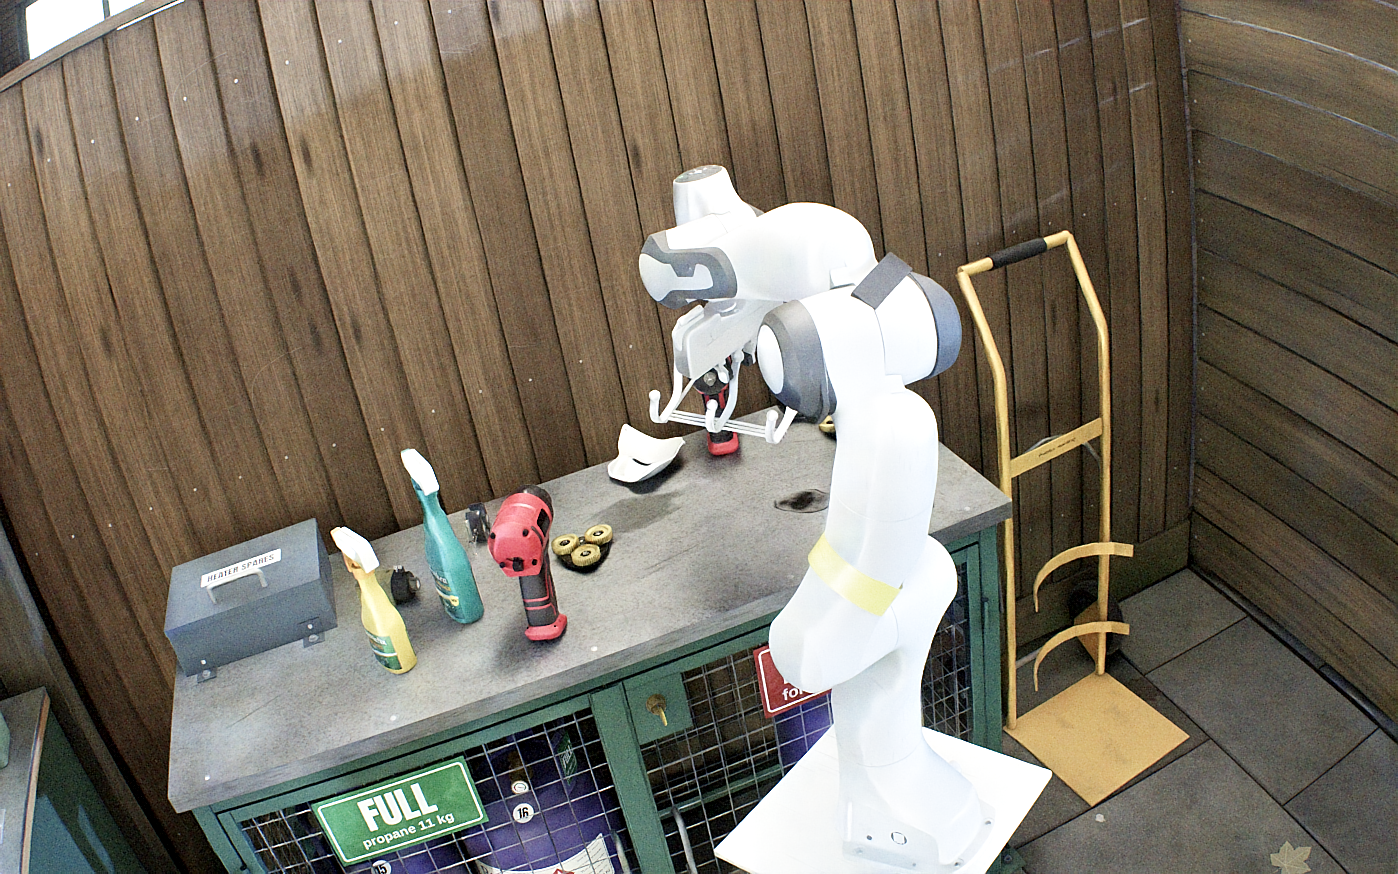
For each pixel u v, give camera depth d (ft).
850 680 4.460
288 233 6.180
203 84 5.640
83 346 5.897
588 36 6.372
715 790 8.376
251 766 5.026
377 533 7.097
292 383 6.537
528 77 6.339
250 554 6.207
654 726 5.800
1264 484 8.564
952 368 8.176
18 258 5.511
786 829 4.855
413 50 6.034
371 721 5.229
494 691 5.303
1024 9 7.251
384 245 6.410
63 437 6.063
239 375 6.390
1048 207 7.943
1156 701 8.576
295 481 6.756
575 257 6.883
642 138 6.726
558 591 5.967
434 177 6.372
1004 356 8.322
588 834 6.618
